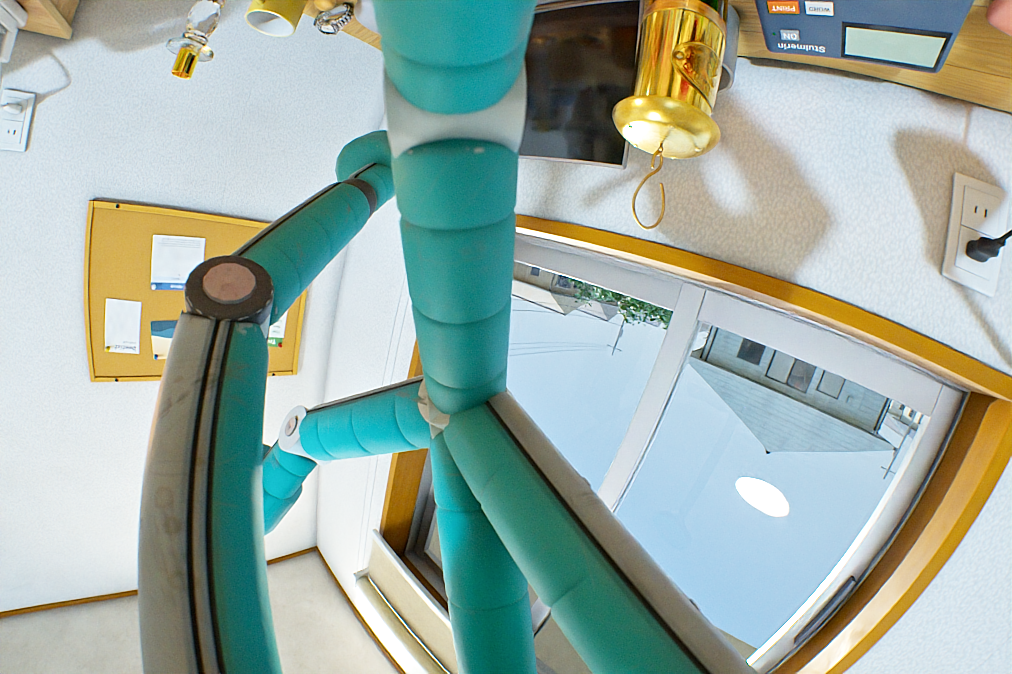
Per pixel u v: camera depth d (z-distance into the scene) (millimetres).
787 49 197
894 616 150
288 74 626
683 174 367
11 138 219
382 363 792
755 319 383
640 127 204
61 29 195
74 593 431
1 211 248
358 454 71
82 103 313
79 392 471
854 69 194
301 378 959
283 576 1009
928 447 208
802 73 250
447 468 55
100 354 499
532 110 383
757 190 310
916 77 141
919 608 136
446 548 53
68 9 189
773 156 293
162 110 456
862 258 235
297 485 79
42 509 383
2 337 297
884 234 215
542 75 358
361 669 773
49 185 319
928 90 141
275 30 351
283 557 1074
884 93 185
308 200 67
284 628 808
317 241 61
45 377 394
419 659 626
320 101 714
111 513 556
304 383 972
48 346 394
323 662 748
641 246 399
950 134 139
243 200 679
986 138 109
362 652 837
